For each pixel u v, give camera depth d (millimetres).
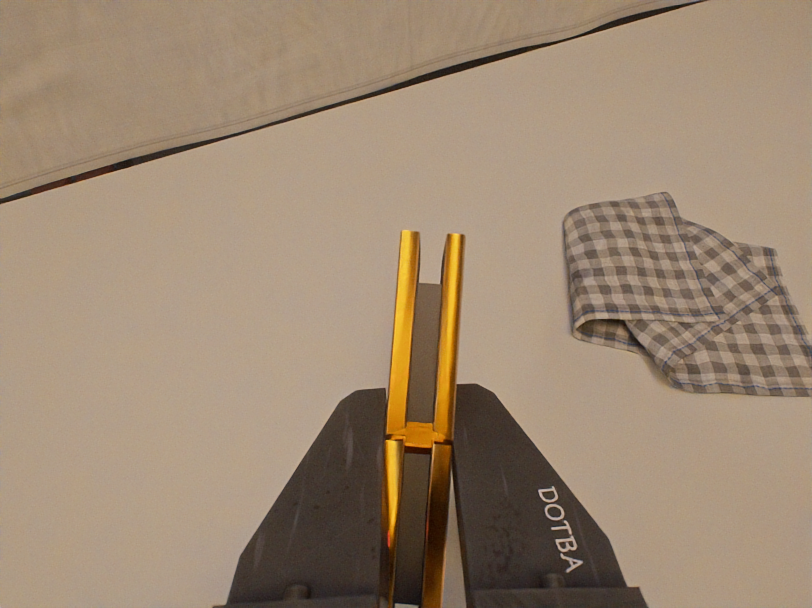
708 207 345
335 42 395
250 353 294
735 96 416
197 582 227
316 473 140
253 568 117
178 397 280
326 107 1175
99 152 390
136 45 343
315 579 114
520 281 316
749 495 238
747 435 254
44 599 225
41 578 230
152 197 376
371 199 364
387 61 427
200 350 297
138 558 233
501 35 456
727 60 447
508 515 125
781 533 228
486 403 159
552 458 252
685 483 242
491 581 111
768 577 218
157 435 268
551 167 376
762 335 284
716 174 364
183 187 381
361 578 113
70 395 284
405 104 430
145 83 364
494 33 452
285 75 398
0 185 375
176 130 399
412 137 403
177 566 231
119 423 273
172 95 376
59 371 293
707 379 268
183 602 222
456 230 343
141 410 276
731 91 420
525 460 139
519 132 401
